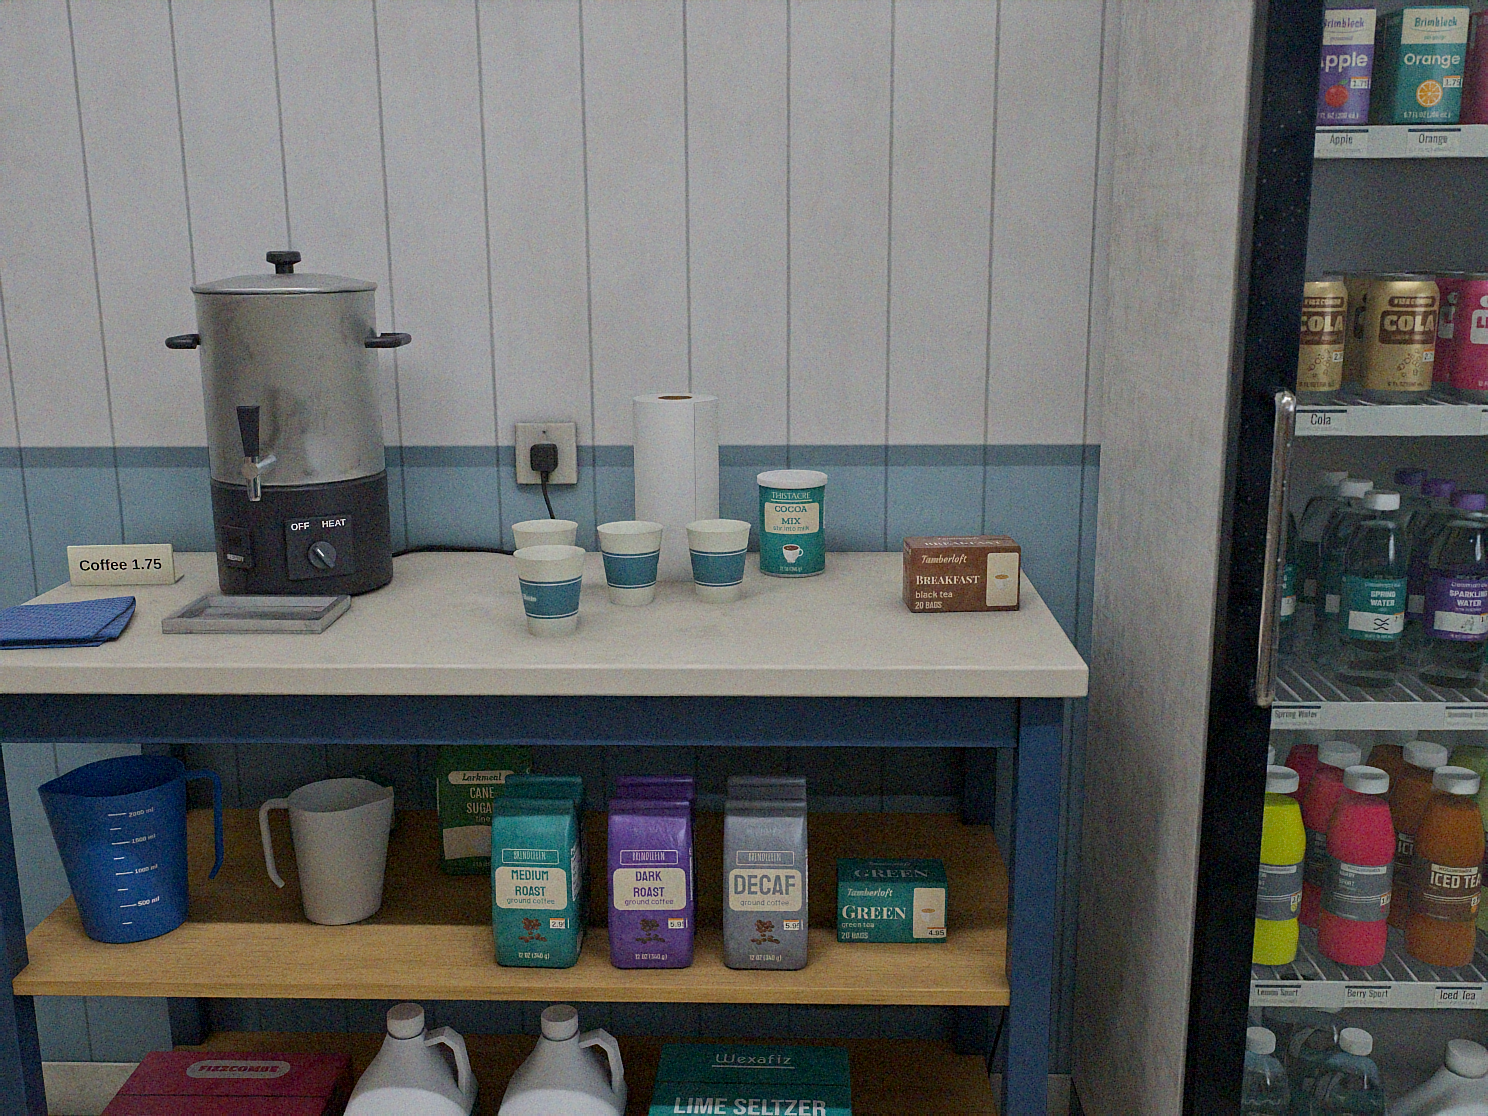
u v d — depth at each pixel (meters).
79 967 1.676
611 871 1.637
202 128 1.947
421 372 2.010
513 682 1.524
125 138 1.954
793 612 1.719
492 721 1.566
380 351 2.005
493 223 1.962
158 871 1.729
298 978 1.648
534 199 1.953
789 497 1.864
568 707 1.560
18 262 1.995
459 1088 1.773
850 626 1.657
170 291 1.997
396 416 2.025
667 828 1.634
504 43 1.910
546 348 1.997
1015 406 1.993
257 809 2.132
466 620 1.695
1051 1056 2.208
